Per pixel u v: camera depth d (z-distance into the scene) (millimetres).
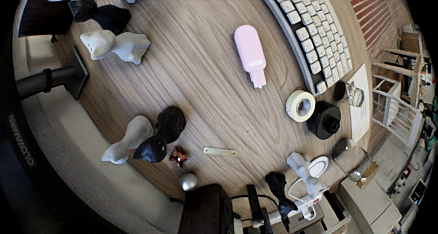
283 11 135
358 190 1040
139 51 164
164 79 200
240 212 355
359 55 154
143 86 204
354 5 472
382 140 1120
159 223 254
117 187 225
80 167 167
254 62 168
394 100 417
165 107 219
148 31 167
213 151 250
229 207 263
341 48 137
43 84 96
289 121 224
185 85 203
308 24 138
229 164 266
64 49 158
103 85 202
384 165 825
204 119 226
